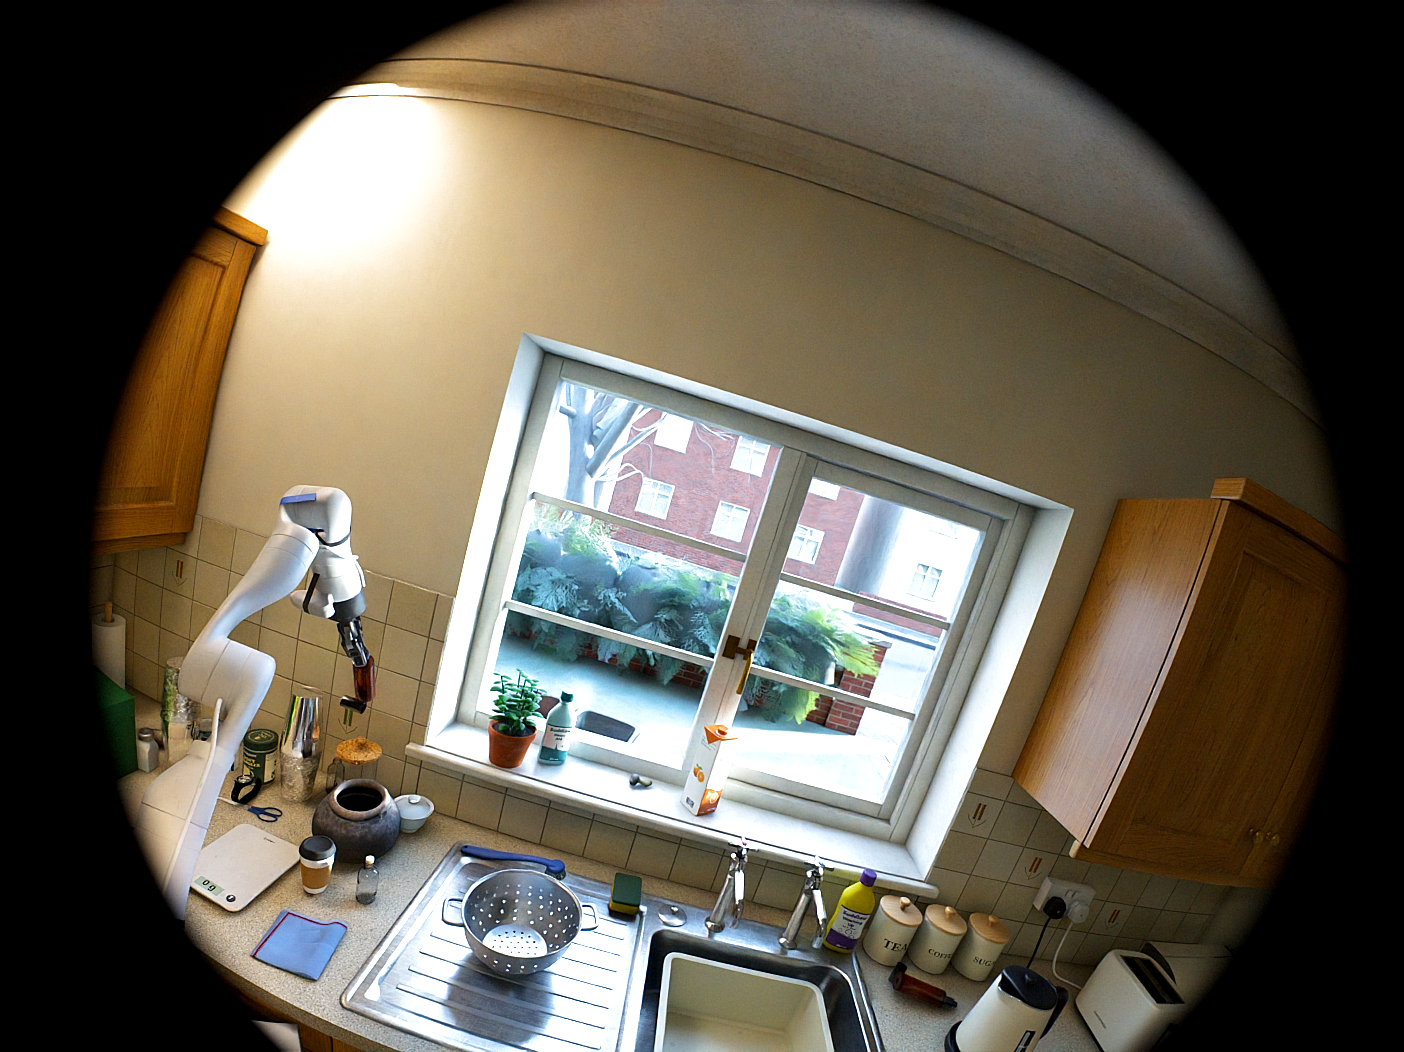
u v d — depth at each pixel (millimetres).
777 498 1364
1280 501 866
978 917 1315
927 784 1488
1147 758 967
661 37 847
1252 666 941
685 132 1071
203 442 1154
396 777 1302
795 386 1169
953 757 1418
